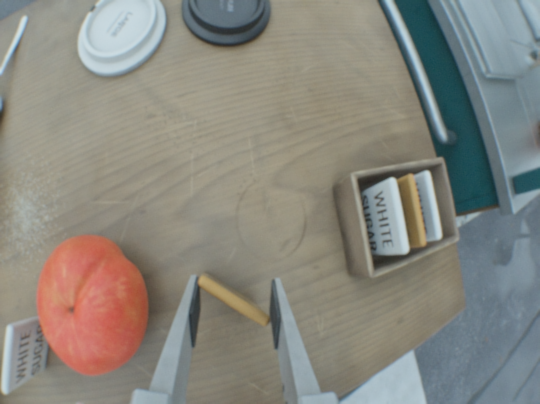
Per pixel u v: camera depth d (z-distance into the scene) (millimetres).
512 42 474
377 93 282
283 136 249
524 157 403
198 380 205
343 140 263
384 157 272
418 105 296
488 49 383
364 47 288
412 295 260
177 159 225
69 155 203
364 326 243
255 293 226
